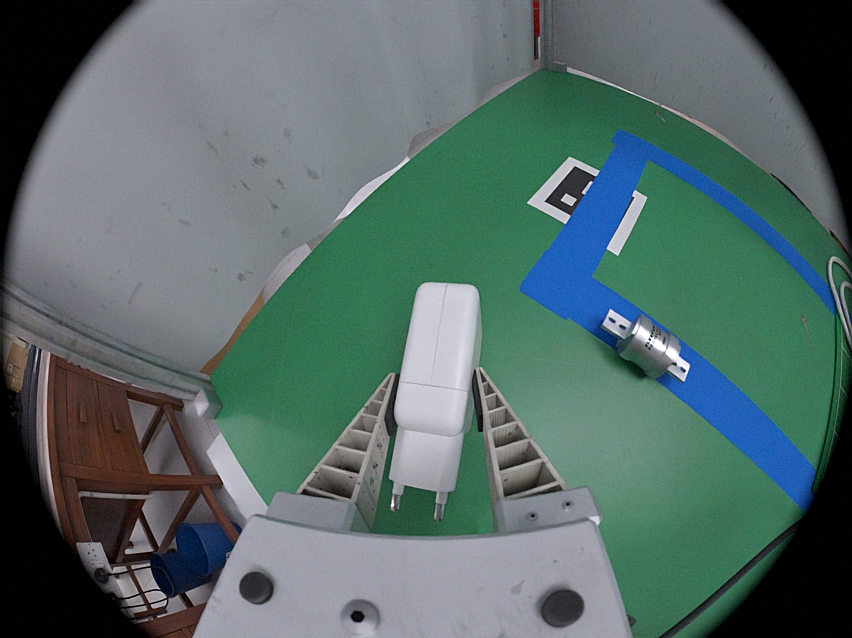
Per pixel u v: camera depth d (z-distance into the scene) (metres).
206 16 0.072
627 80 0.262
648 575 0.093
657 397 0.141
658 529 0.106
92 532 0.398
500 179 0.234
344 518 0.057
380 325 0.200
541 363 0.167
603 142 0.235
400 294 0.207
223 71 0.105
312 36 0.131
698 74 0.177
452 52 0.217
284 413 0.187
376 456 0.089
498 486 0.066
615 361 0.157
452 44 0.210
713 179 0.192
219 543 0.745
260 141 0.157
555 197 0.215
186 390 0.183
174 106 0.101
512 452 0.081
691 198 0.189
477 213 0.223
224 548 0.750
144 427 1.274
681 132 0.226
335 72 0.163
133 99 0.077
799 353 0.107
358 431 0.094
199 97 0.107
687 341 0.148
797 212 0.147
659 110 0.249
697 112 0.223
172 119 0.106
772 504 0.074
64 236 0.073
